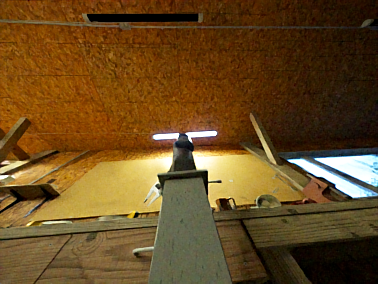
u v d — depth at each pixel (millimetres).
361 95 1993
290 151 2004
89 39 1357
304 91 1881
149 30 1353
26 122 1770
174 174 300
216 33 1412
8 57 1390
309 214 424
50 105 1712
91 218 932
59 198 1102
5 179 1225
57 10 1218
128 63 1508
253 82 1749
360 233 363
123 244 341
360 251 602
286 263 323
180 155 434
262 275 277
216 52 1515
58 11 1222
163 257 154
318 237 354
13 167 1584
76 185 1267
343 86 1885
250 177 1342
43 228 389
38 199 1121
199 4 1271
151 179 1339
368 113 2203
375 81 1879
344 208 438
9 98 1623
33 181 1341
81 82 1584
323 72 1745
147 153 2029
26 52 1378
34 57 1407
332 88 1889
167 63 1539
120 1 1216
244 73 1674
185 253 156
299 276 299
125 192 1159
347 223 391
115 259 309
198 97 1808
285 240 348
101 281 272
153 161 1725
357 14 1414
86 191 1181
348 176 1489
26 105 1688
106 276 280
